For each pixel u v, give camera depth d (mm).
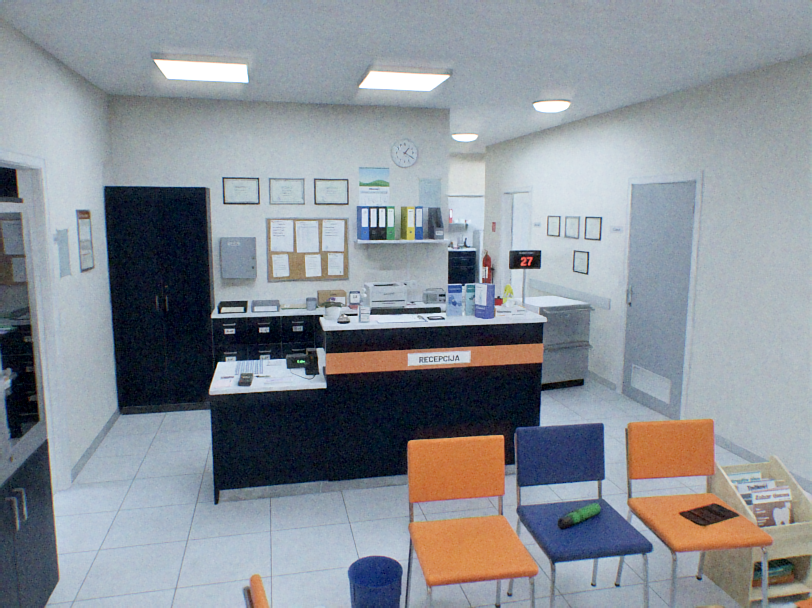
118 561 3238
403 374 3982
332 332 3841
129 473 4307
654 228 5587
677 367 5328
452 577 2299
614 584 3052
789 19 3246
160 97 5549
